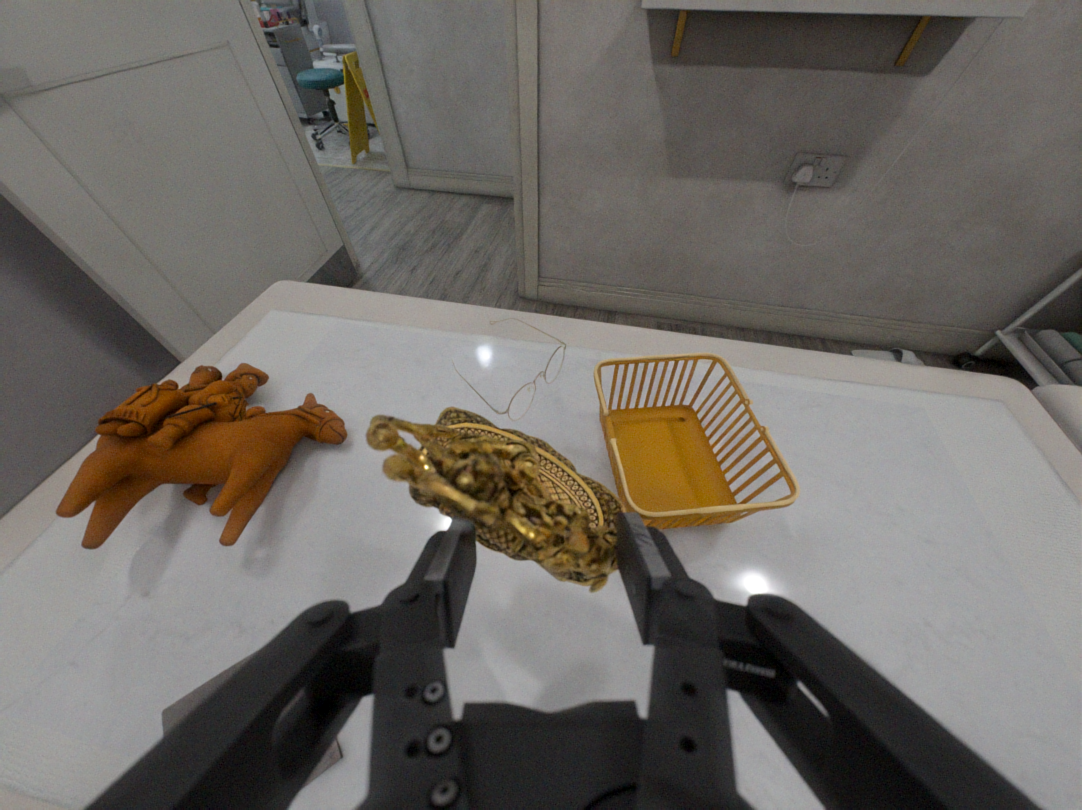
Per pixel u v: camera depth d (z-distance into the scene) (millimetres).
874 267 1362
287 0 3708
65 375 1052
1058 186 1088
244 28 1177
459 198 2480
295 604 311
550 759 56
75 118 839
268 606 310
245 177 1247
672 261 1502
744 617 87
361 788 243
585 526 126
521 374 477
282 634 79
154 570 327
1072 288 1282
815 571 328
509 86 1174
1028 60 921
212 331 1208
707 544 343
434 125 2267
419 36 1960
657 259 1508
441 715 57
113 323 1137
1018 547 342
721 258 1452
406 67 2074
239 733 60
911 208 1202
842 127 1087
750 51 1008
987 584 322
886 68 981
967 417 436
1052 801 240
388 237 2150
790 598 314
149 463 319
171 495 373
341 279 1783
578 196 1385
